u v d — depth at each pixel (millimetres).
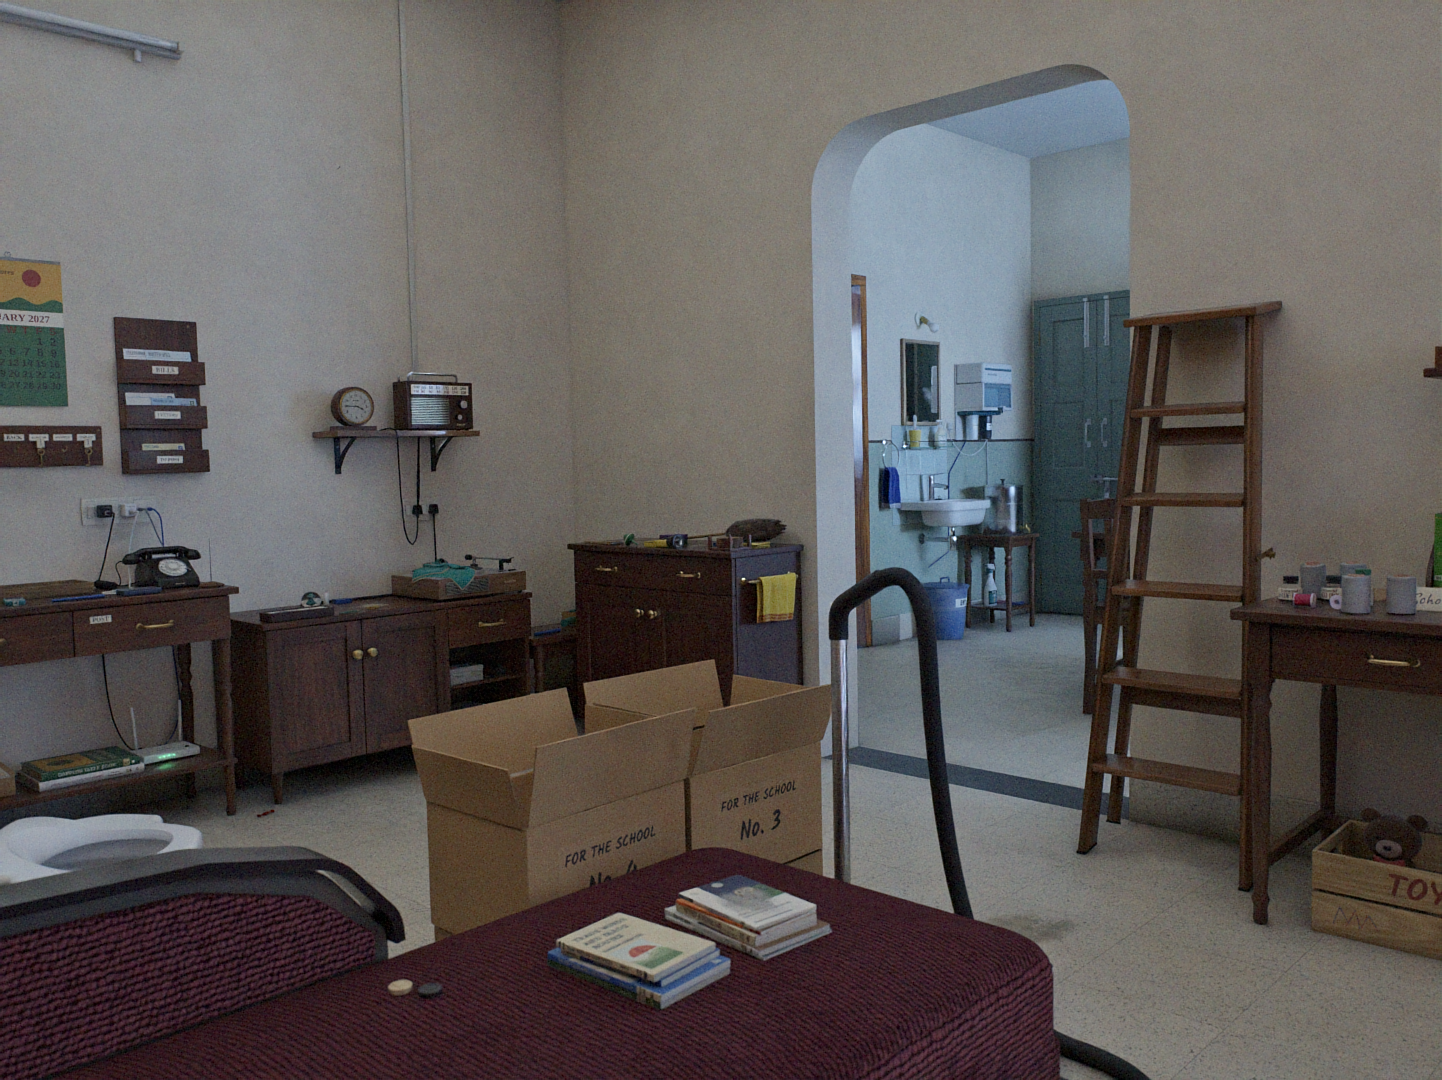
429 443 4807
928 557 7415
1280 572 3264
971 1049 1543
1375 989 2454
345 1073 1355
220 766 4214
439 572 4446
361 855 3448
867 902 1855
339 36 4477
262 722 3936
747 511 4626
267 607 4335
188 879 1541
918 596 2110
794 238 4380
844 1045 1426
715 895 1775
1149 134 3442
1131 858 3273
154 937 1495
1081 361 7980
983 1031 1564
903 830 3562
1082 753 4418
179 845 2141
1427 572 2846
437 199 4803
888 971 1604
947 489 7544
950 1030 1515
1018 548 8208
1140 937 2743
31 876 1969
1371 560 3105
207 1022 1564
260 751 3960
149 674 4041
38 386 3764
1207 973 2547
